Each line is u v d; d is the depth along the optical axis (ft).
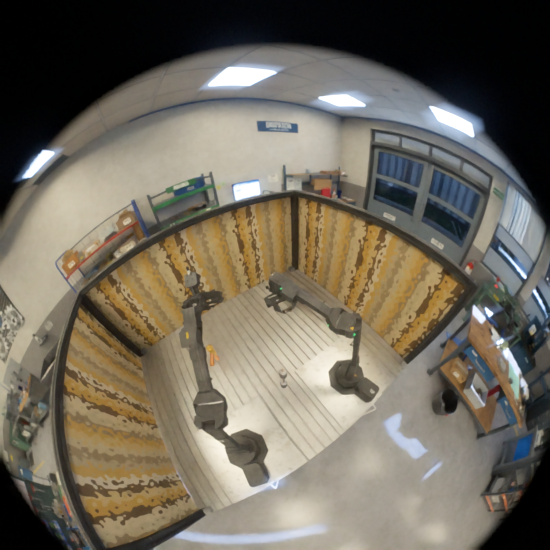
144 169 3.901
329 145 7.063
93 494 0.553
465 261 5.867
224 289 4.062
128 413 2.095
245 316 4.007
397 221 9.104
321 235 3.335
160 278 2.884
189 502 1.825
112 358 2.409
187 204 6.616
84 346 1.698
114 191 3.715
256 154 6.168
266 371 3.243
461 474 2.683
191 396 3.088
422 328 2.372
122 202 4.396
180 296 3.454
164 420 2.783
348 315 2.046
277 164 7.203
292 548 2.744
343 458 4.490
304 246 4.025
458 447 3.476
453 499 2.127
